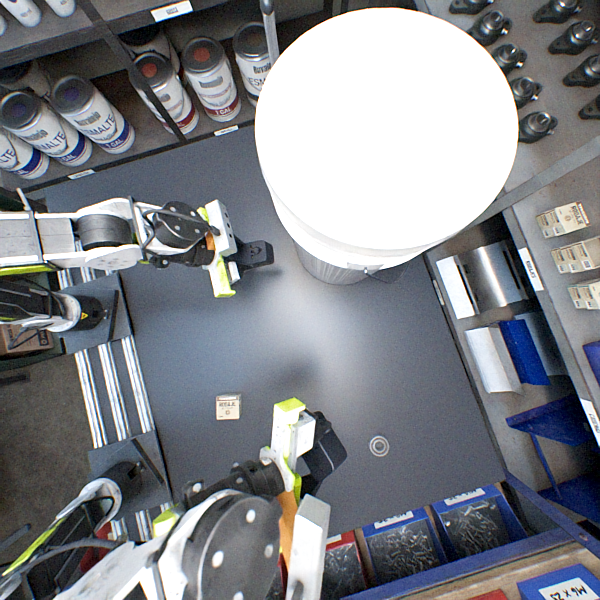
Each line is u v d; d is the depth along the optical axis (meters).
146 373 0.631
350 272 0.422
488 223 0.945
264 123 0.257
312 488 0.305
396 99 0.266
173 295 0.650
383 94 0.267
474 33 0.570
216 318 0.642
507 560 0.507
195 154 0.690
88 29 0.613
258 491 0.225
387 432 0.605
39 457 1.429
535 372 0.823
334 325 0.634
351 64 0.271
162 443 0.613
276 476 0.248
